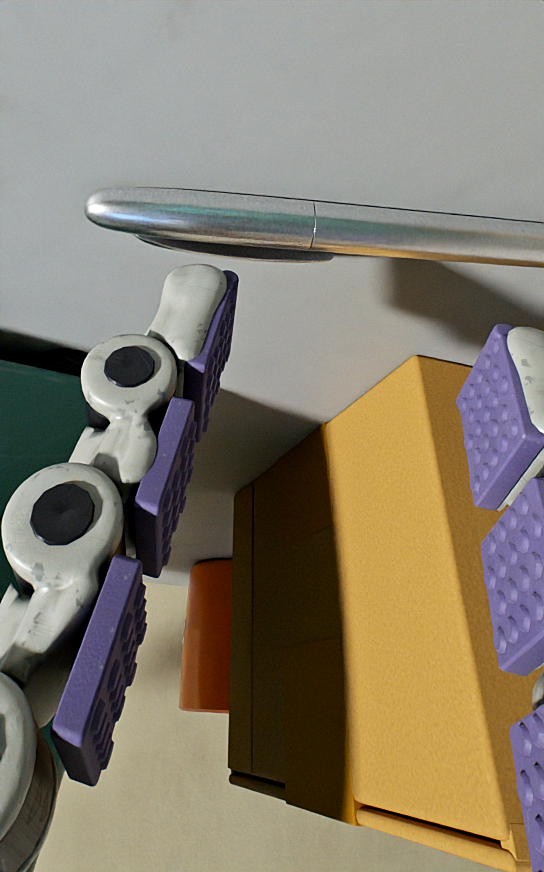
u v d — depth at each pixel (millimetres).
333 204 139
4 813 53
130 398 87
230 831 487
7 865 60
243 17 106
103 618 66
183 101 121
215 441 269
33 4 106
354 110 121
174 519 91
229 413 243
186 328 99
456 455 179
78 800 466
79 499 75
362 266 162
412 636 166
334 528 220
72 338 200
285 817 505
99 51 113
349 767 179
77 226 154
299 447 264
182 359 95
